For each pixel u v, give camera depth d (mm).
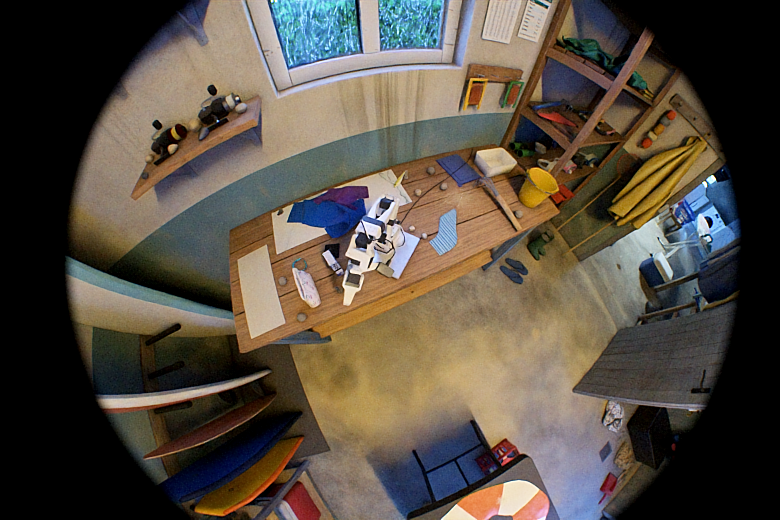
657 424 783
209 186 539
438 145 922
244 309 611
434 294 1572
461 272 1424
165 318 555
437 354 1379
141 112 209
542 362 1333
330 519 709
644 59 416
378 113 646
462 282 1619
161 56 148
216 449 597
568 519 614
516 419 1149
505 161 944
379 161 868
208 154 450
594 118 514
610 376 989
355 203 799
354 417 1165
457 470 993
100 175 205
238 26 213
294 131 563
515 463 521
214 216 652
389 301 1324
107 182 239
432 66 554
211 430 548
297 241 731
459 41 494
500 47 507
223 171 531
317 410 1168
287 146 598
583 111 847
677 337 668
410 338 1426
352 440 1089
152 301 445
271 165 627
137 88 157
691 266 1789
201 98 307
